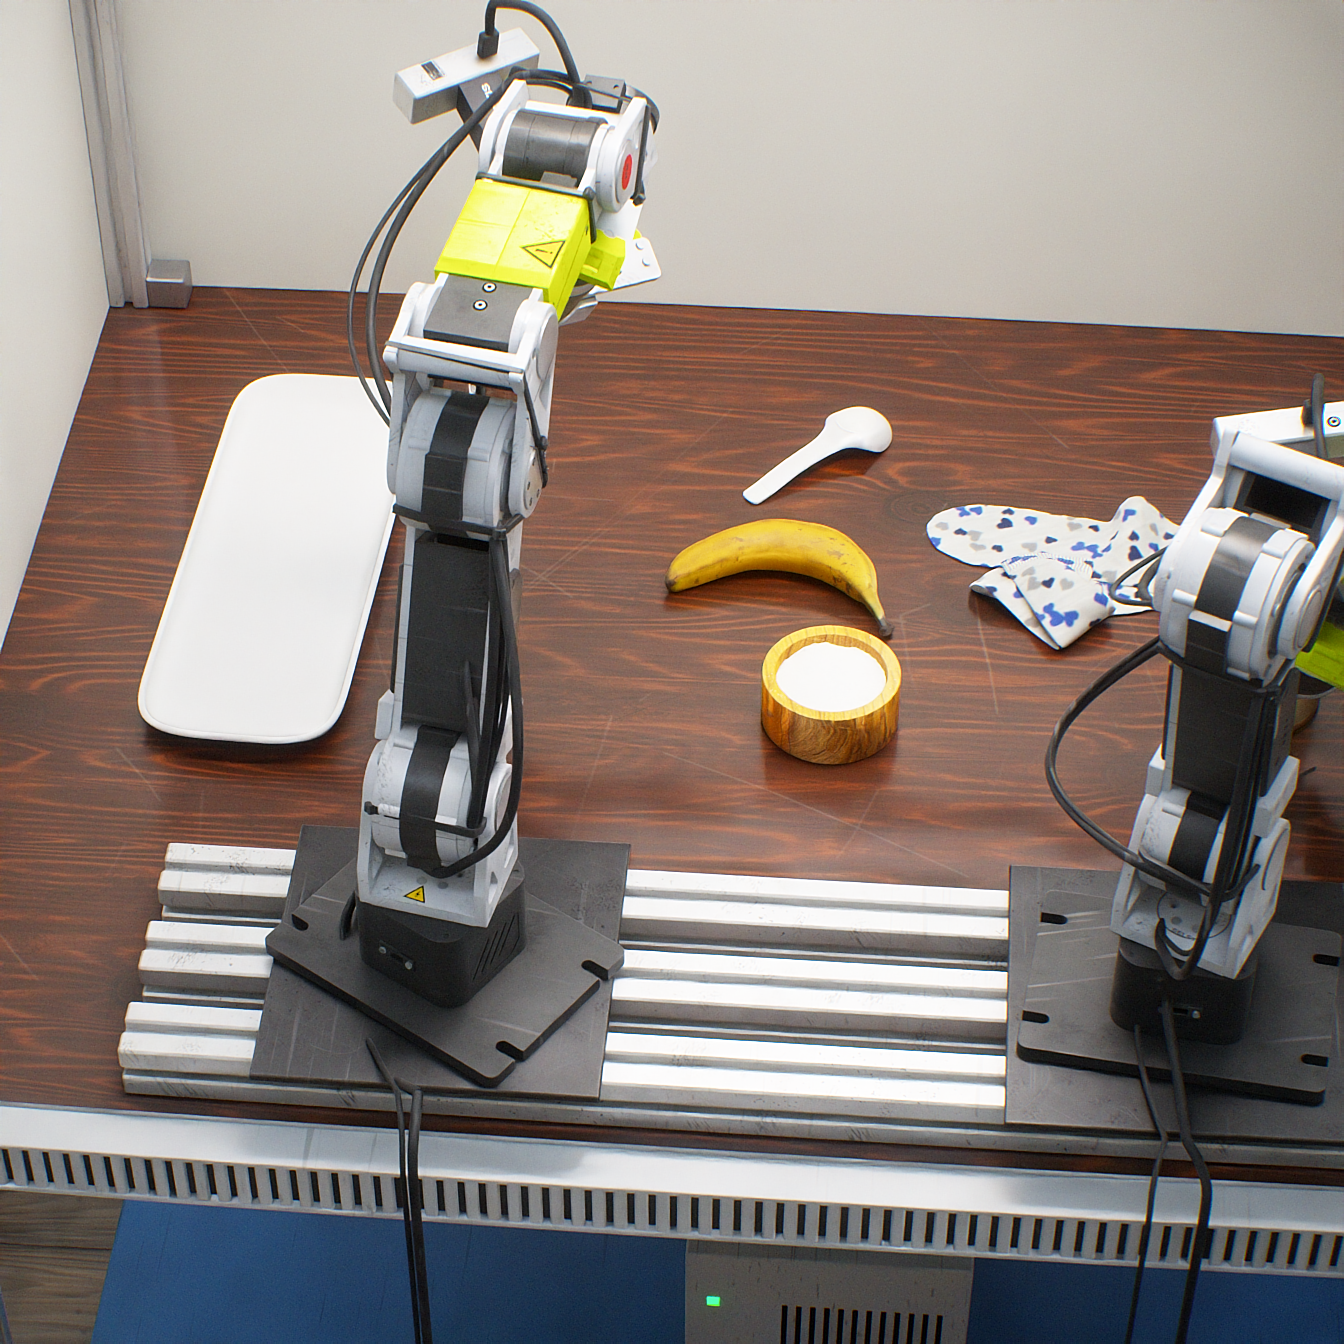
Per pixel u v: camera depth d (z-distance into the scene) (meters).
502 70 2.114
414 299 1.905
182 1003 2.140
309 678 2.344
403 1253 2.790
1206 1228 1.972
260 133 2.560
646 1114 2.059
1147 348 2.572
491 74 2.110
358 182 2.582
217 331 2.628
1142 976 1.999
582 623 2.383
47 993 2.164
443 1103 2.074
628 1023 2.107
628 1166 2.054
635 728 2.309
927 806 2.248
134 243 2.608
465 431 1.908
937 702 2.315
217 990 2.138
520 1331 2.731
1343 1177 2.021
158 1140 2.082
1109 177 2.499
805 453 2.480
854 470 2.485
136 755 2.309
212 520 2.460
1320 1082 2.001
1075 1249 2.041
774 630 2.370
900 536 2.433
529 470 1.919
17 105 2.339
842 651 2.306
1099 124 2.468
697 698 2.326
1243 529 1.804
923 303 2.599
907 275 2.583
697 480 2.484
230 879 2.171
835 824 2.240
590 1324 2.733
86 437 2.545
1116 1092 2.014
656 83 2.489
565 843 2.173
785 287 2.604
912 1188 2.034
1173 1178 2.028
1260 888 1.955
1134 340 2.579
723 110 2.499
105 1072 2.117
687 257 2.596
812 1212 2.039
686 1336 2.522
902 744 2.288
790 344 2.589
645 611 2.389
